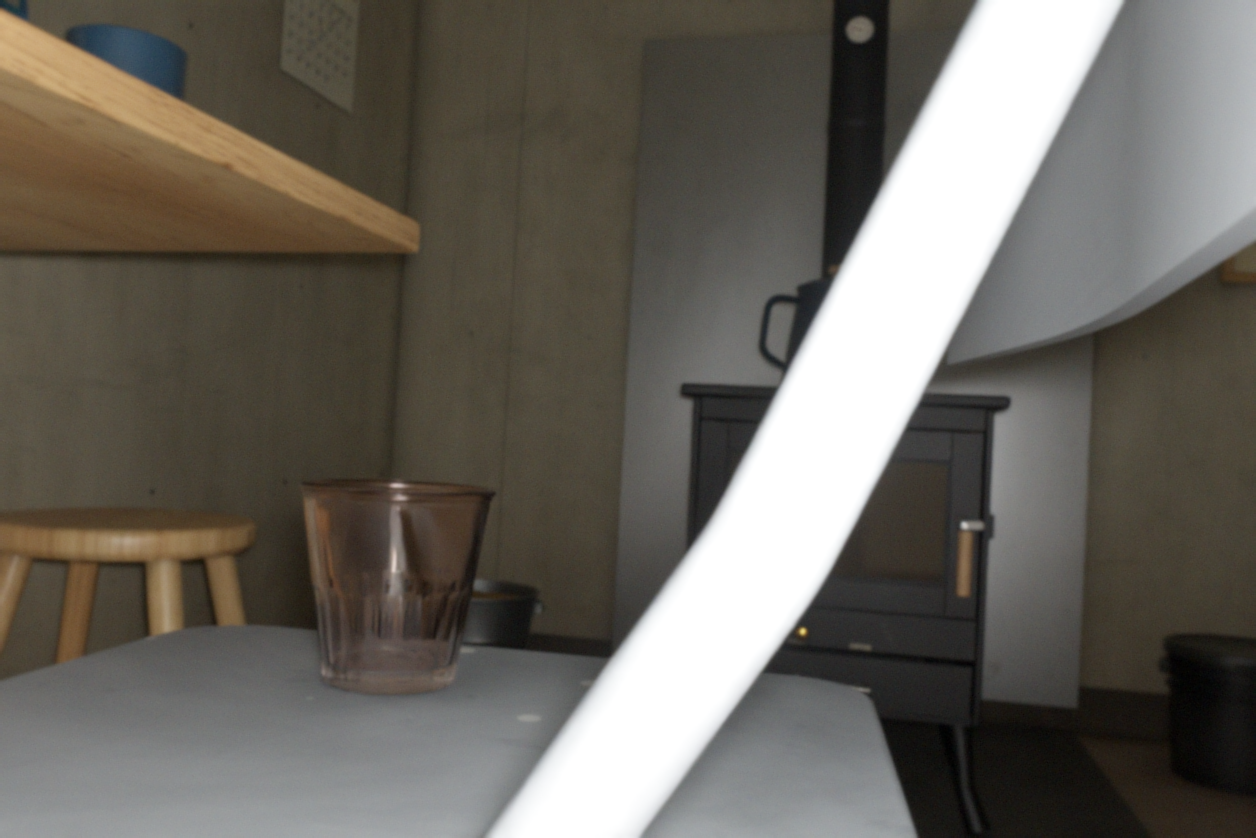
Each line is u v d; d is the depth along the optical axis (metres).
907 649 1.549
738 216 2.306
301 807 0.311
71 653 1.260
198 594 1.791
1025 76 0.161
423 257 2.513
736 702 0.172
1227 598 2.079
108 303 1.545
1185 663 1.848
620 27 2.419
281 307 2.007
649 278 2.348
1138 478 2.126
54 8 1.412
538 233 2.447
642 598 2.324
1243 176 0.186
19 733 0.364
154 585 1.077
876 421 0.164
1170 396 2.118
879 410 0.164
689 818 0.319
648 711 0.166
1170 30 0.248
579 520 2.398
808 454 0.164
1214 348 2.102
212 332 1.797
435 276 2.503
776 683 0.508
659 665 0.167
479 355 2.470
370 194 2.340
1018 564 2.144
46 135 0.526
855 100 1.828
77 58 0.463
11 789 0.310
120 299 1.570
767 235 2.289
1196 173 0.219
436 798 0.325
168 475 1.699
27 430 1.404
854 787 0.357
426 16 2.535
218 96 1.780
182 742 0.366
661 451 2.327
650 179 2.356
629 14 2.415
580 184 2.427
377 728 0.397
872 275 0.165
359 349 2.325
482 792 0.333
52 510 1.220
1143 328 2.134
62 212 0.733
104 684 0.437
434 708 0.430
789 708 0.461
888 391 0.164
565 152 2.439
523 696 0.457
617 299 2.396
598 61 2.428
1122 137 0.305
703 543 0.172
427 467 2.490
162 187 0.636
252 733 0.381
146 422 1.641
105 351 1.544
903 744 1.976
